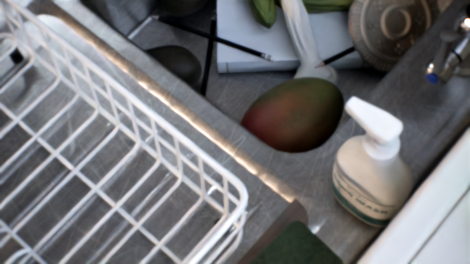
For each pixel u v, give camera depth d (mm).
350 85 1014
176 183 751
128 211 769
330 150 779
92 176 787
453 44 751
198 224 759
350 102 617
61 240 760
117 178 784
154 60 834
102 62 844
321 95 907
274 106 900
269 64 1008
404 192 671
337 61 1004
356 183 678
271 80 1023
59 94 829
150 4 1060
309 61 975
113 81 687
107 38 849
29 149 800
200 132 802
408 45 1010
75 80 772
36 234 763
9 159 772
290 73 1026
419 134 781
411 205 584
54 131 809
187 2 1024
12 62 849
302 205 758
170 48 976
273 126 888
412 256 570
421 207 582
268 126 890
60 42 708
